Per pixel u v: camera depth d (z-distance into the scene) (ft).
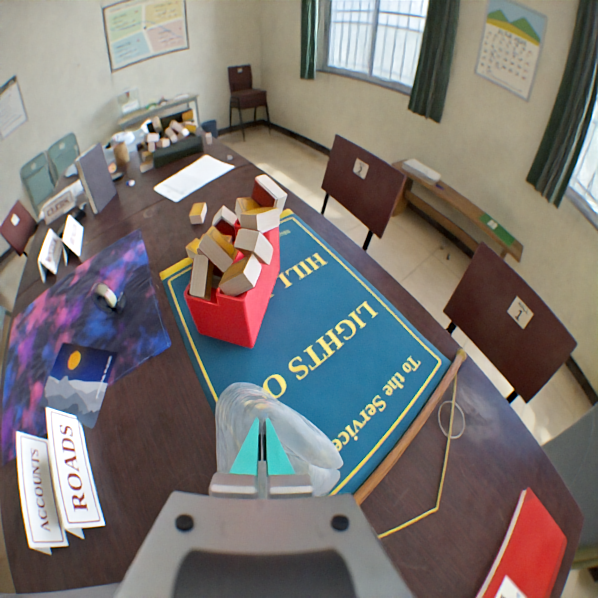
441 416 1.209
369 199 2.909
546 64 1.973
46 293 1.651
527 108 2.956
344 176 3.166
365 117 7.151
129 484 0.944
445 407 1.239
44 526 0.586
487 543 0.761
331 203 7.176
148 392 1.246
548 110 2.509
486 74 3.386
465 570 0.709
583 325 3.288
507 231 4.648
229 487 0.260
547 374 1.437
